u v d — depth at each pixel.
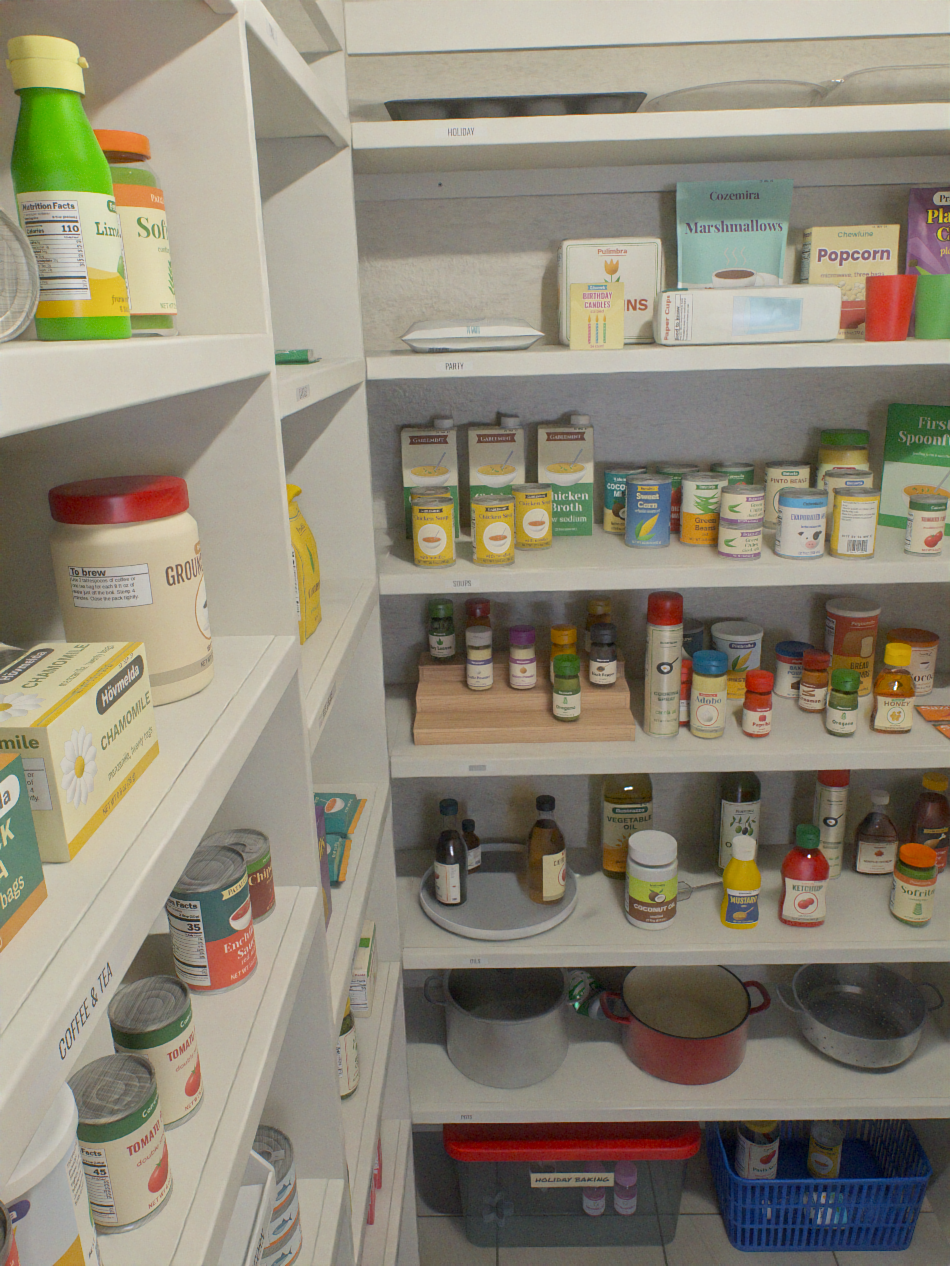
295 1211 0.967
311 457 1.403
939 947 1.663
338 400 1.377
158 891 0.514
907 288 1.374
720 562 1.492
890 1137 2.055
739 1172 2.077
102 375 0.456
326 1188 1.058
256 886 0.886
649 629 1.581
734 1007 1.961
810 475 1.767
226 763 0.645
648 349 1.369
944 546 1.551
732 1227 1.928
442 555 1.498
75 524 0.677
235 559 0.853
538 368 1.378
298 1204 0.983
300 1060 1.019
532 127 1.283
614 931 1.729
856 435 1.644
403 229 1.649
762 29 1.246
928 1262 1.902
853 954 1.670
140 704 0.604
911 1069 1.850
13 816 0.447
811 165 1.590
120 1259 0.575
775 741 1.599
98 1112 0.575
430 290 1.678
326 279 1.328
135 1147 0.581
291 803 0.926
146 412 0.815
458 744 1.622
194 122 0.747
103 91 0.741
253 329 0.793
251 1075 0.714
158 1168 0.600
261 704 0.742
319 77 1.252
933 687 1.806
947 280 1.396
